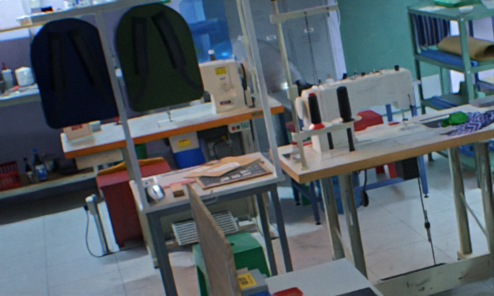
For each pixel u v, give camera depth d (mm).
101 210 7081
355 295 2954
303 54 7582
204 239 2892
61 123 3901
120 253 6085
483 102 4926
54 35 3844
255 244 4410
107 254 6091
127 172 6276
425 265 5135
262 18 7405
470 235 5028
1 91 7109
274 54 6691
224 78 5664
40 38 3839
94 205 6025
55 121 3893
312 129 4194
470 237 5031
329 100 4438
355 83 4455
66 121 3905
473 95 6028
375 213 6073
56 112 3881
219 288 2832
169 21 3967
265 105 4095
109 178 6197
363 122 6457
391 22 8312
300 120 5807
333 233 4810
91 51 3889
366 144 4497
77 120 3917
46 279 5832
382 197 6362
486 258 4677
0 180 7094
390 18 8300
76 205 7314
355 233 4452
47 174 7343
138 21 3930
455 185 4952
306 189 6424
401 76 4521
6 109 7428
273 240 5881
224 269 2579
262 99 4084
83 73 3901
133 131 5583
